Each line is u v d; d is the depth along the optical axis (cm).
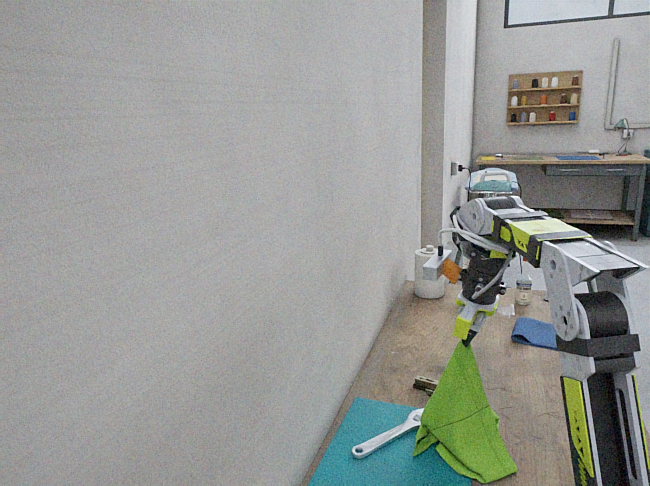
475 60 575.1
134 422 43.3
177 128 47.1
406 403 105.2
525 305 153.0
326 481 83.8
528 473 84.2
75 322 36.6
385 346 130.5
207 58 51.4
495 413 100.7
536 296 159.7
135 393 43.2
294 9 72.2
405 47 156.6
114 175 39.6
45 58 33.3
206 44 51.1
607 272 54.9
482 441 85.7
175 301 48.1
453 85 323.7
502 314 147.2
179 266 48.4
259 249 64.9
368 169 118.4
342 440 93.9
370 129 118.5
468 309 77.1
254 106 61.7
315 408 89.3
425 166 290.0
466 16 405.8
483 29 563.9
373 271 128.4
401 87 153.3
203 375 53.4
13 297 31.8
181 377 49.6
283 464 76.1
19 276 32.1
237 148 58.2
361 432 96.0
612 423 55.5
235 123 57.5
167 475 48.2
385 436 93.4
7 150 31.0
